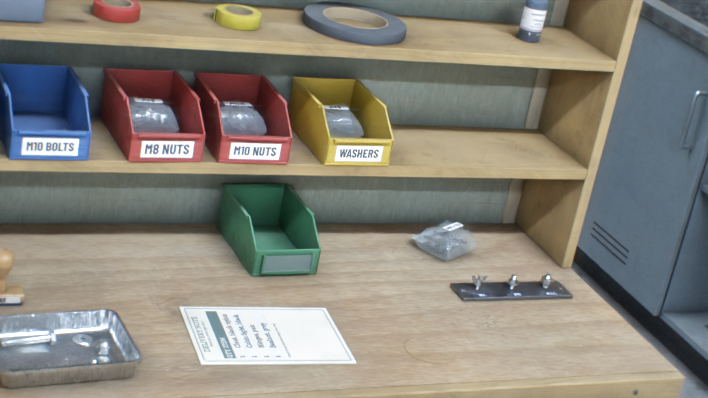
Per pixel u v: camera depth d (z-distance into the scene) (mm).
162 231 2072
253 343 1809
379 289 2026
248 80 2037
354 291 2005
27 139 1779
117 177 2043
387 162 2002
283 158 1933
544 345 1959
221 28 1864
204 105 1962
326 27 1917
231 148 1896
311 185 2174
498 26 2140
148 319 1820
